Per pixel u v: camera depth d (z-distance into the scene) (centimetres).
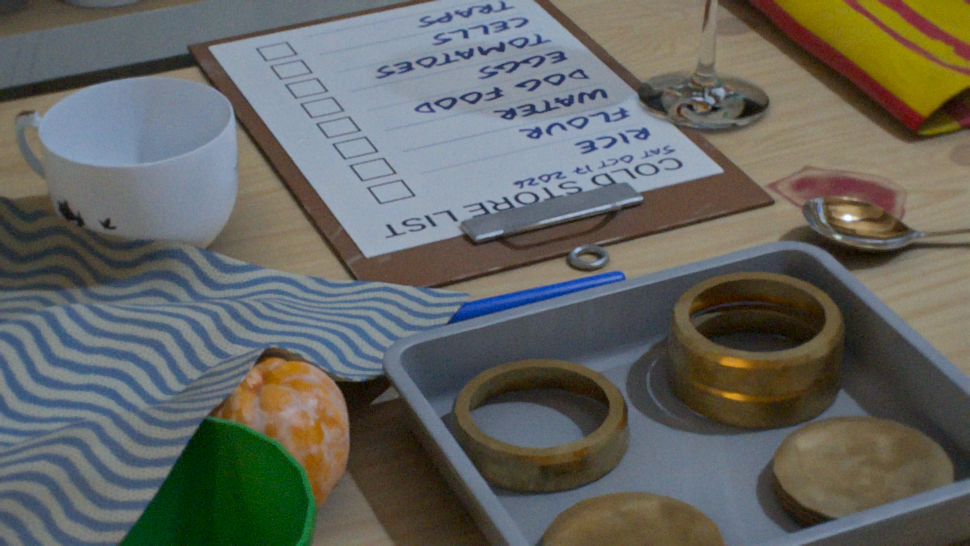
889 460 82.8
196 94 101.8
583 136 108.7
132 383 87.5
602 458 83.7
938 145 107.7
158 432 75.7
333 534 82.1
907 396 86.9
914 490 81.1
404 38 119.4
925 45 115.6
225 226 102.7
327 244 101.0
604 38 119.7
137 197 95.3
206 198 97.1
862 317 89.2
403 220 101.9
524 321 88.9
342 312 93.9
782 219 101.8
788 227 101.1
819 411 87.1
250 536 75.4
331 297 95.9
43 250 98.8
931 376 85.1
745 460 84.9
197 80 116.5
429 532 82.0
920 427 86.0
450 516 82.8
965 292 95.7
